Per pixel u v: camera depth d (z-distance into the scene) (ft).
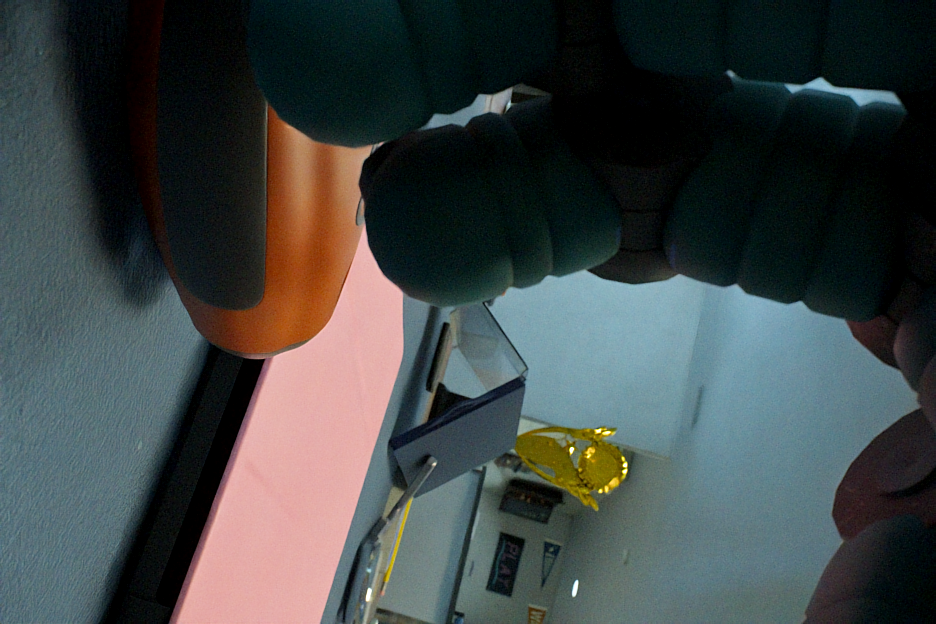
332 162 0.292
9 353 0.280
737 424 17.362
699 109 0.225
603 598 25.201
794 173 0.211
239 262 0.308
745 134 0.216
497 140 0.228
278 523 0.623
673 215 0.226
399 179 0.228
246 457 0.468
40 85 0.257
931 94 0.185
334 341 0.637
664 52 0.193
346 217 0.316
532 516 33.414
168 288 0.399
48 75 0.259
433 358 2.767
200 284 0.322
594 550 28.590
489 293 0.237
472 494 6.024
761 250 0.218
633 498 24.930
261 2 0.194
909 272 0.210
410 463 2.091
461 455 2.292
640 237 0.237
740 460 16.573
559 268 0.238
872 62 0.177
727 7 0.180
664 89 0.227
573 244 0.230
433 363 2.697
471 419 1.988
